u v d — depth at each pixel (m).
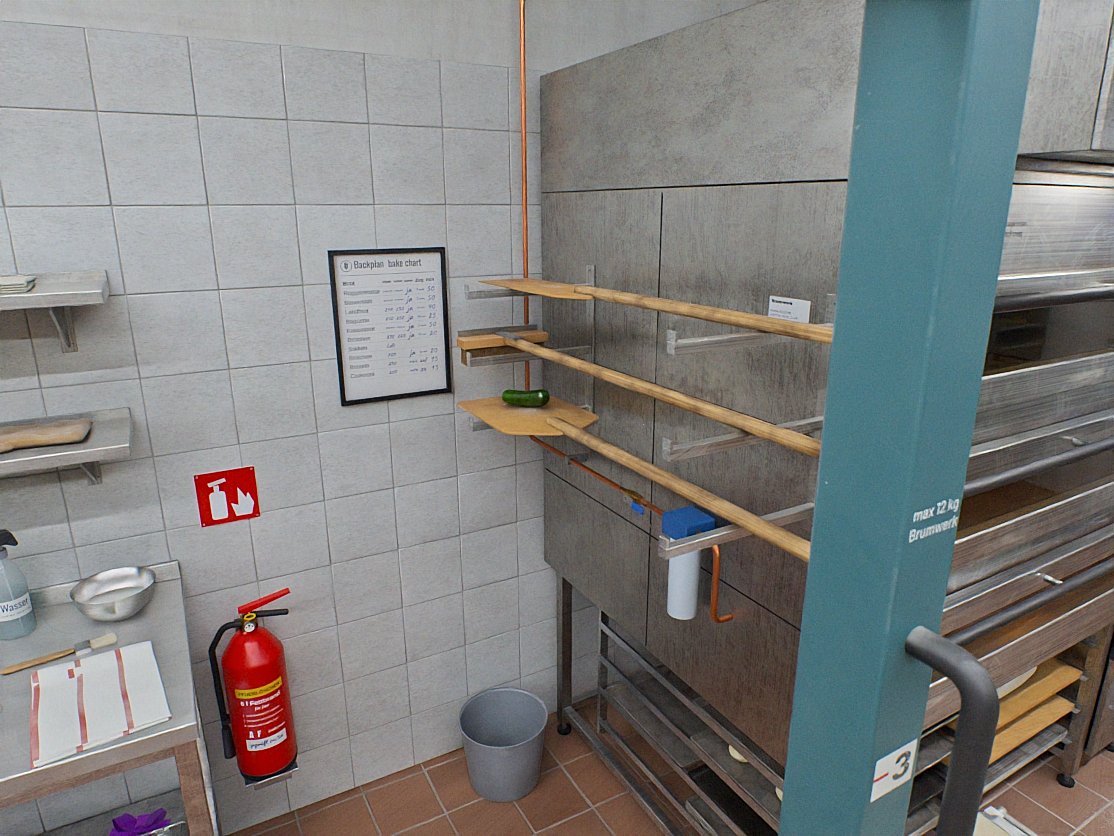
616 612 2.053
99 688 1.427
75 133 1.551
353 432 2.027
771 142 1.316
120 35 1.548
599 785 2.327
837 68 1.171
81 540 1.750
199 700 1.992
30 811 1.838
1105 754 2.434
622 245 1.776
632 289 1.765
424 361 2.077
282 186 1.784
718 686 1.682
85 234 1.605
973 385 0.490
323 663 2.153
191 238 1.712
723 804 1.886
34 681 1.430
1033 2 0.425
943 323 0.456
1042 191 1.345
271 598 1.906
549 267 2.116
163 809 1.885
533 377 2.275
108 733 1.300
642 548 1.887
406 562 2.210
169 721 1.344
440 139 1.950
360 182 1.874
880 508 0.505
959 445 0.500
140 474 1.781
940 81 0.425
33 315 1.593
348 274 1.911
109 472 1.745
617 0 2.106
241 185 1.738
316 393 1.950
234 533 1.931
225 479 1.882
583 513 2.143
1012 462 1.459
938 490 0.500
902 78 0.445
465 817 2.203
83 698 1.397
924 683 0.558
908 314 0.465
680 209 1.566
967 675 0.490
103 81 1.553
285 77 1.728
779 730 1.518
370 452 2.067
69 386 1.661
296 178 1.795
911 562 0.505
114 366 1.696
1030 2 0.424
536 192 2.127
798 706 0.604
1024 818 2.179
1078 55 0.869
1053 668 2.216
